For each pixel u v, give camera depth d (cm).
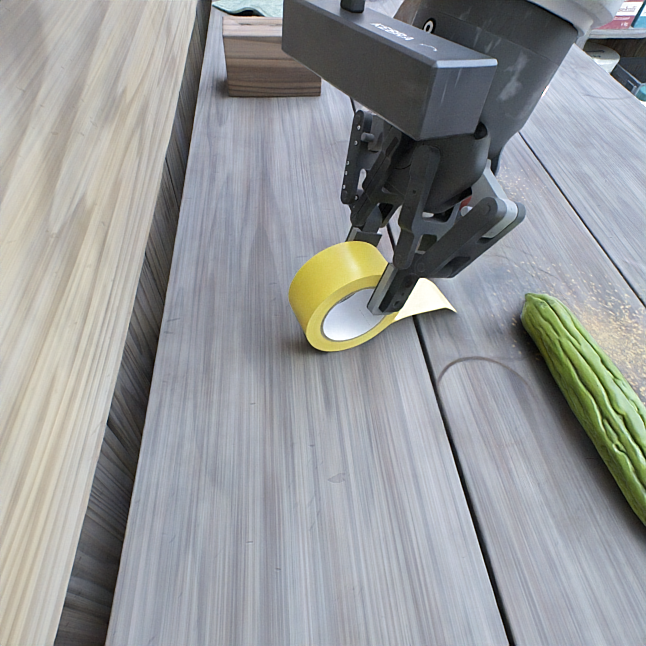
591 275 39.2
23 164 14.3
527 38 19.0
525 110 21.5
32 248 14.5
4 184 13.2
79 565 30.0
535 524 25.9
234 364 31.8
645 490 25.1
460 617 22.9
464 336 34.3
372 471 27.4
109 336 20.5
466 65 15.2
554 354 30.4
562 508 26.5
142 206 26.7
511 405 30.7
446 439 28.9
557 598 23.7
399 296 27.7
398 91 16.4
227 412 29.4
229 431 28.6
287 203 43.8
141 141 27.2
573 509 26.5
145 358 45.9
